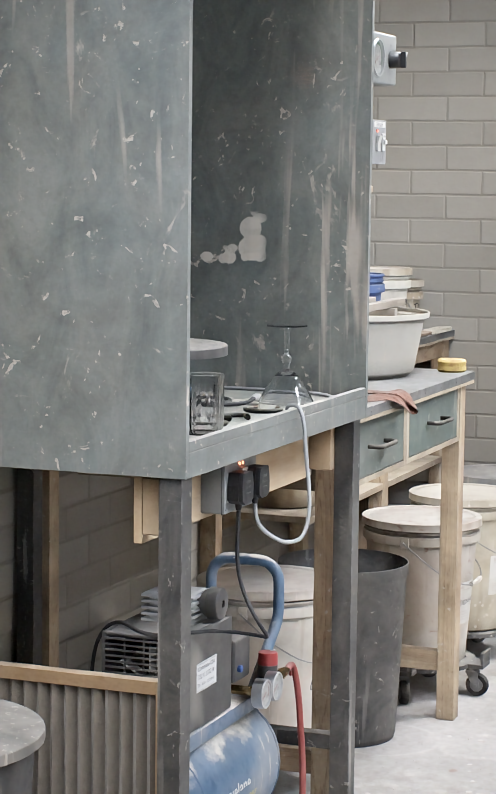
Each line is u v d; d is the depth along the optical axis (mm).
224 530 5239
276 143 3874
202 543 5067
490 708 4992
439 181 6124
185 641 3093
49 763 3296
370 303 4676
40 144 3072
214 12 3895
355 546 3876
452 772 4451
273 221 3892
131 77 3006
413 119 6135
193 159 3940
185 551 3075
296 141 3859
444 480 4820
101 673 3243
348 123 3818
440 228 6137
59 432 3107
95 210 3049
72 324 3081
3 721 2965
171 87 2985
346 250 3843
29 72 3067
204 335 3967
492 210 6073
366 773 4435
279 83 3860
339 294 3857
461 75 6068
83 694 3249
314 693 3995
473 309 6123
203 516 3362
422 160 6137
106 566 4563
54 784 3282
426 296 6173
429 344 5887
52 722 3269
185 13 2965
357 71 3801
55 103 3056
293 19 3838
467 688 5112
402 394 4250
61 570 4347
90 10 3020
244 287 3926
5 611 4113
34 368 3112
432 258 6155
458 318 6143
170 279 3015
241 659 3634
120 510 4620
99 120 3032
